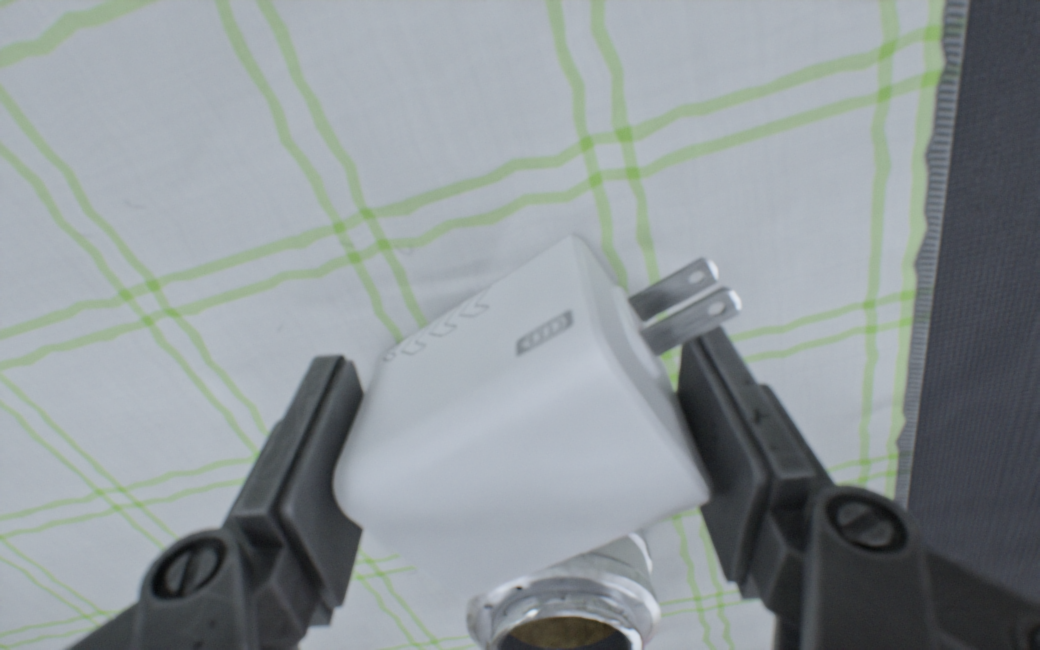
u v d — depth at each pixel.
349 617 0.192
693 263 0.104
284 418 0.088
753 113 0.098
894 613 0.057
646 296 0.107
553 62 0.094
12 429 0.142
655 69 0.094
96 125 0.100
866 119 0.099
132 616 0.070
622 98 0.097
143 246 0.113
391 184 0.106
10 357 0.129
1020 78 0.095
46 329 0.125
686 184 0.105
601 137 0.101
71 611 0.191
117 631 0.068
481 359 0.088
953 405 0.137
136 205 0.108
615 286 0.118
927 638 0.055
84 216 0.110
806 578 0.065
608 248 0.113
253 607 0.068
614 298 0.105
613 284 0.118
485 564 0.095
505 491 0.085
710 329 0.096
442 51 0.093
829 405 0.137
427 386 0.093
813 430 0.142
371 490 0.086
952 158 0.103
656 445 0.079
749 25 0.091
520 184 0.106
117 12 0.090
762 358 0.129
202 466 0.150
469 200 0.107
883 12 0.089
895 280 0.117
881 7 0.089
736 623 0.194
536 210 0.109
